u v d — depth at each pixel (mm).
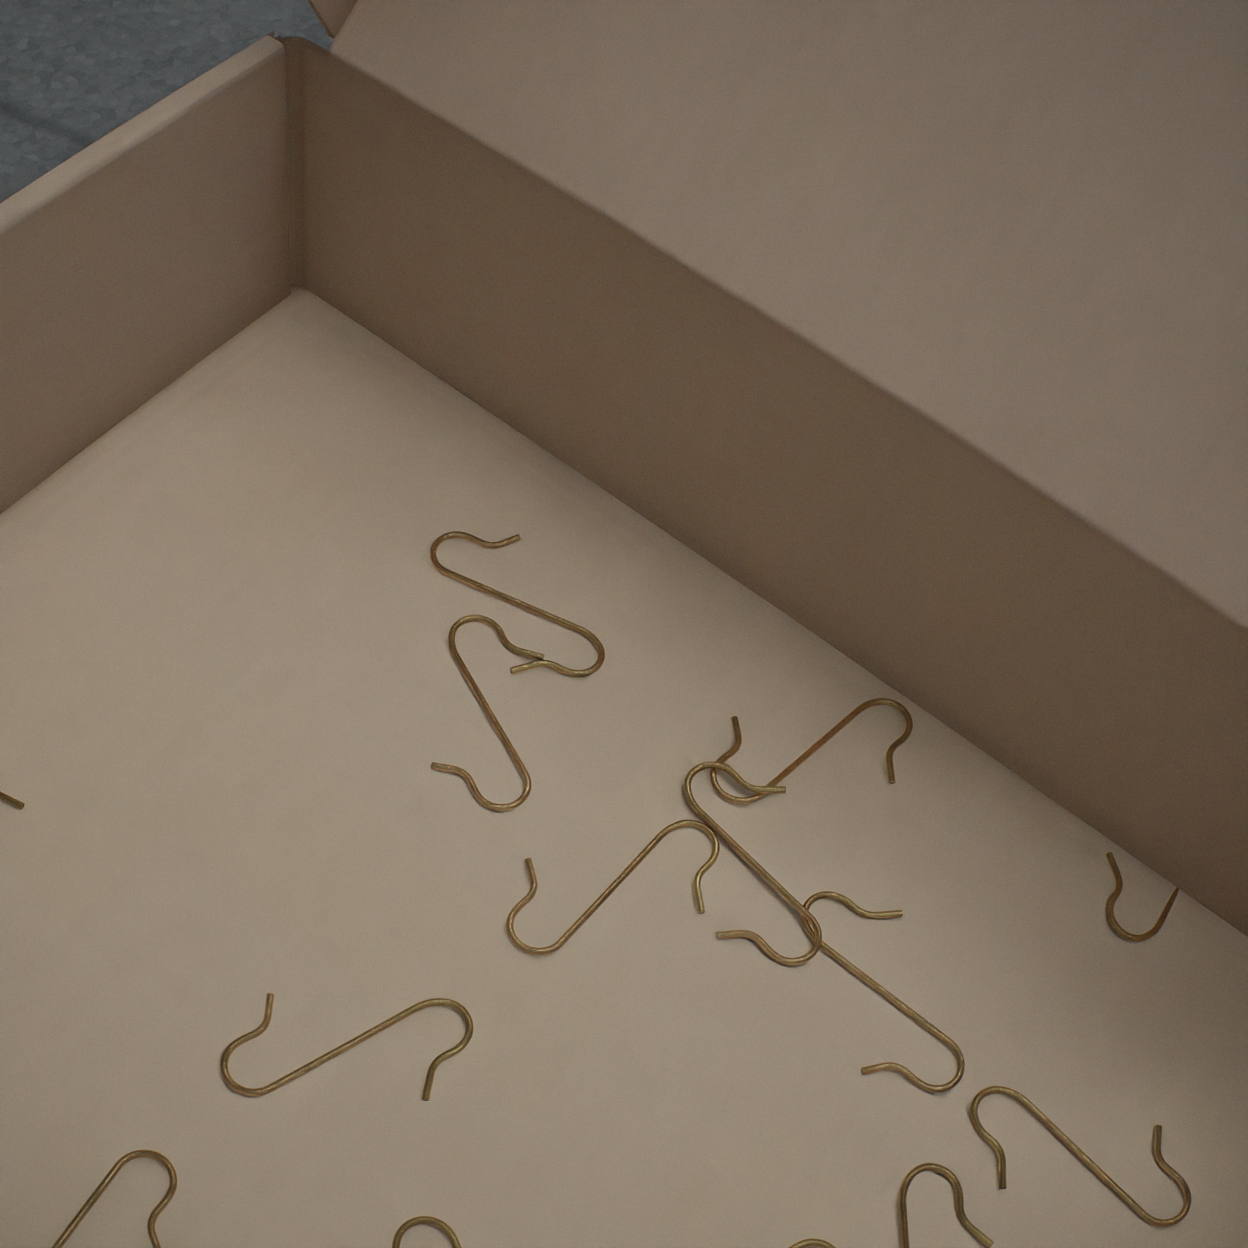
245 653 362
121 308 368
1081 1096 327
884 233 320
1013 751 362
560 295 363
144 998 318
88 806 339
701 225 332
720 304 334
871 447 333
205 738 350
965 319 315
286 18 486
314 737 353
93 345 368
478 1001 326
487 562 381
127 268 362
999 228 312
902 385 319
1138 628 317
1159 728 329
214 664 360
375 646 366
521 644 371
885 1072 326
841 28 321
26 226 328
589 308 359
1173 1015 338
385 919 333
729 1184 311
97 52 470
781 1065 325
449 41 349
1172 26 299
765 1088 322
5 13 477
